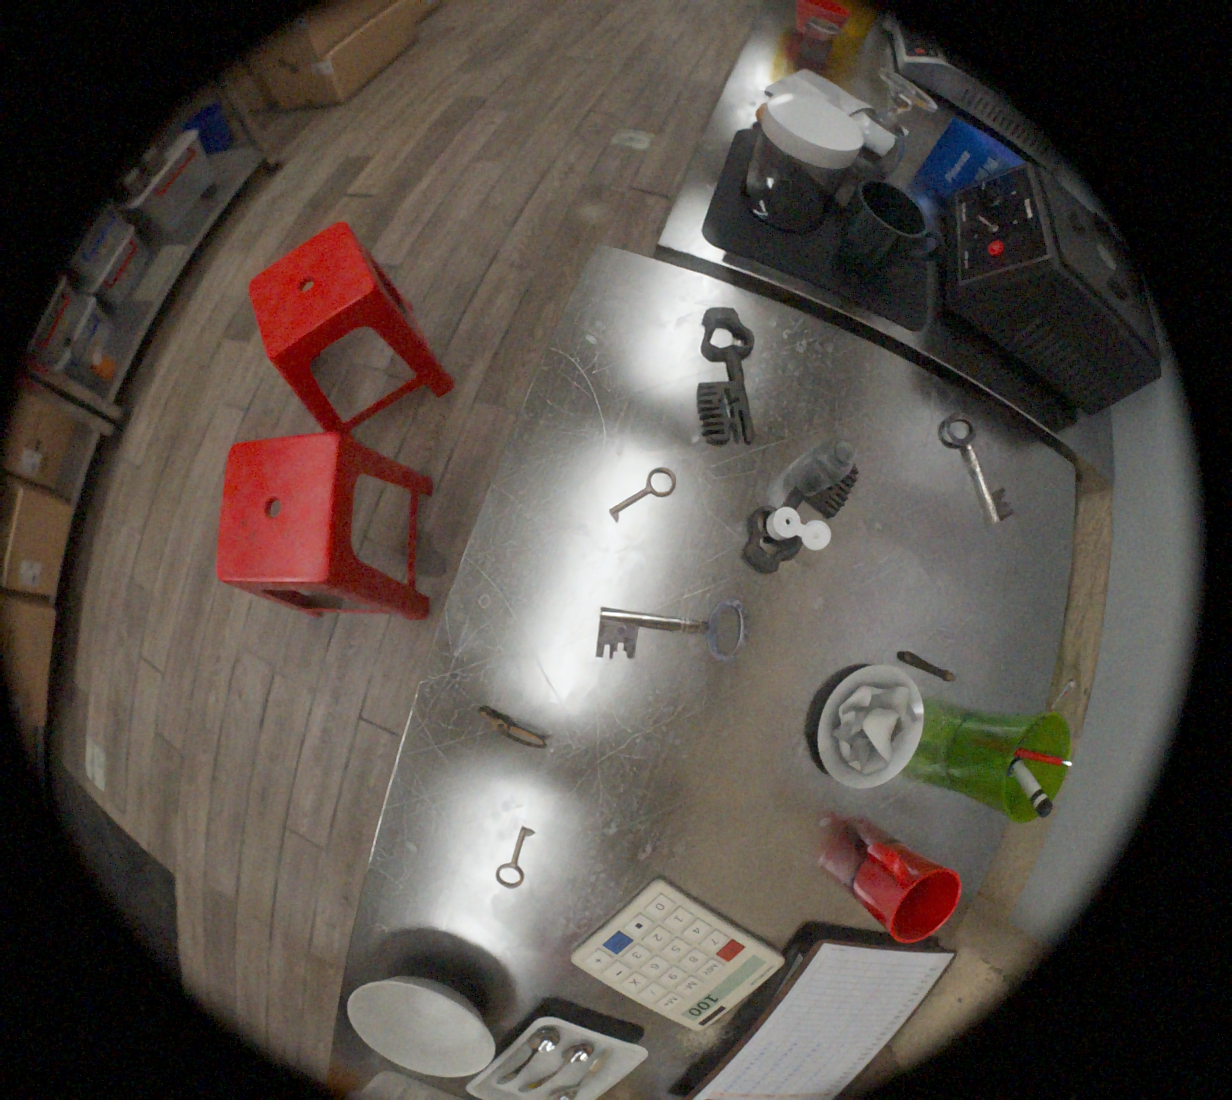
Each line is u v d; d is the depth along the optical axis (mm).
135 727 1192
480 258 1414
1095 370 424
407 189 1464
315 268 919
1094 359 411
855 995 387
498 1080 381
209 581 1268
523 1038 383
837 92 592
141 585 1261
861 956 396
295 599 1196
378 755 1212
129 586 1259
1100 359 403
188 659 1233
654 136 1512
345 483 883
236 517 841
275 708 1222
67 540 1278
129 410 1350
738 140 562
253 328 1386
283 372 940
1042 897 393
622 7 1707
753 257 529
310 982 1083
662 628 465
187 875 1121
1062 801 453
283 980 1076
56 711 1178
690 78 1581
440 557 1285
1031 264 379
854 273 530
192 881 1119
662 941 412
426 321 1381
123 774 1163
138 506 1298
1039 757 368
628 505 486
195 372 1365
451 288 1397
